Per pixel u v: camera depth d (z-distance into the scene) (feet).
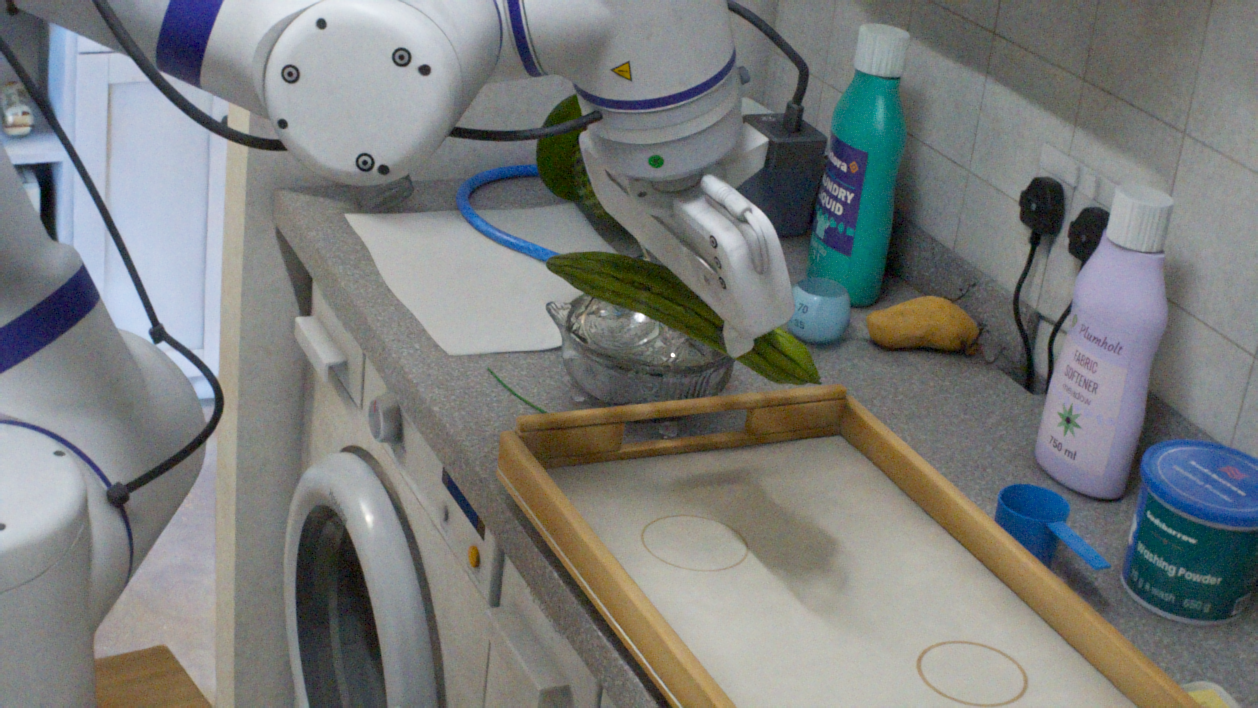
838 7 6.695
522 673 4.771
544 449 4.604
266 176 6.535
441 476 5.486
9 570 3.249
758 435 4.887
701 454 4.809
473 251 6.160
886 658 4.008
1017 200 5.815
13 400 3.704
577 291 5.943
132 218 10.415
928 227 6.292
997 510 4.591
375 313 5.609
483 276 5.971
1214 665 4.279
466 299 5.783
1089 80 5.423
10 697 3.359
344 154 2.933
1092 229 5.357
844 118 5.960
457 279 5.924
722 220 3.523
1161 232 4.767
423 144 2.915
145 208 10.425
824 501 4.650
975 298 6.013
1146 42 5.161
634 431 5.094
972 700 3.885
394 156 2.924
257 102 2.979
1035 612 4.254
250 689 7.482
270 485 7.102
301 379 6.959
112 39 2.973
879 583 4.305
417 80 2.867
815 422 4.950
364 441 6.231
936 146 6.206
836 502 4.652
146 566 9.442
